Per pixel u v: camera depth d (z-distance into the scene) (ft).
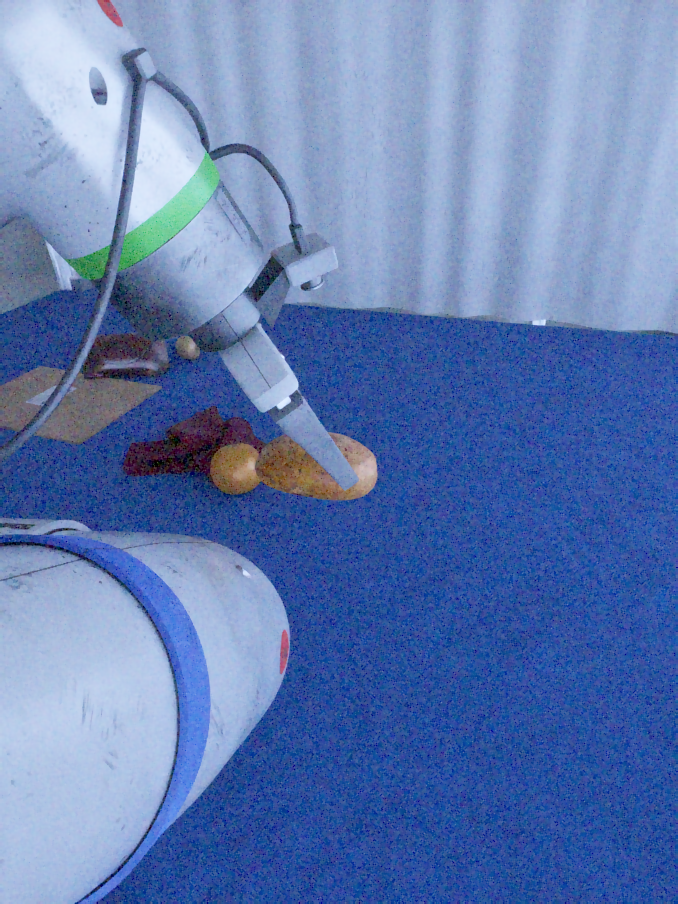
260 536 2.305
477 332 4.075
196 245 1.041
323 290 4.618
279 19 3.738
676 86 3.251
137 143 0.886
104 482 2.658
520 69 3.494
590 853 1.332
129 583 0.603
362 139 3.947
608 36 3.275
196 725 0.602
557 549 2.188
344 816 1.416
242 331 1.249
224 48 3.946
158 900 1.281
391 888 1.286
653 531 2.256
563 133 3.582
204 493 2.561
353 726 1.613
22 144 0.860
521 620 1.908
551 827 1.380
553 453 2.743
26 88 0.815
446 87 3.643
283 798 1.456
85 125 0.866
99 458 2.833
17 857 0.376
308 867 1.326
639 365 3.534
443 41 3.515
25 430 0.826
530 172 3.725
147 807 0.543
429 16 3.462
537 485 2.533
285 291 1.280
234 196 4.461
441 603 1.981
